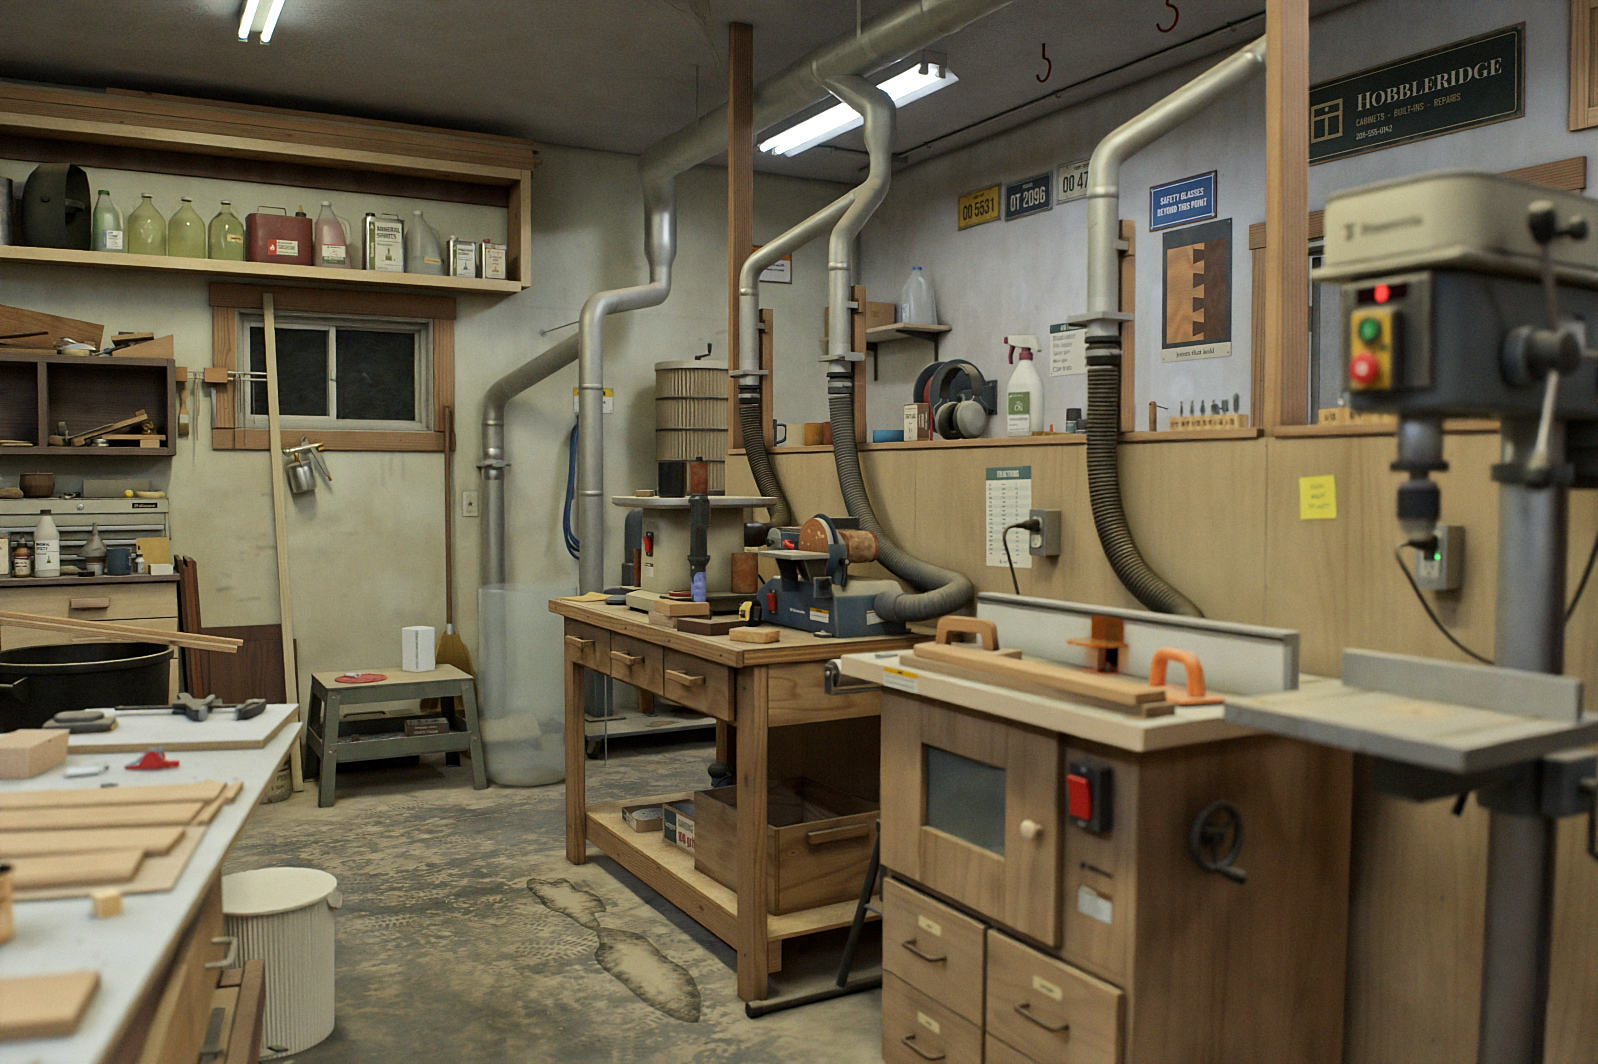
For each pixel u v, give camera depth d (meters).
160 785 1.986
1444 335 1.407
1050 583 2.848
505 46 4.461
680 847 3.600
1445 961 2.002
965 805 2.524
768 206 6.376
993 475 3.021
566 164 5.840
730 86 4.248
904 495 3.357
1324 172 4.106
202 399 5.106
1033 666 2.074
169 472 5.054
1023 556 2.928
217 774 2.118
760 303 6.374
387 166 5.287
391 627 5.523
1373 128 3.933
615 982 3.056
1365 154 3.967
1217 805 1.887
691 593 3.346
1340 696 1.600
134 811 1.829
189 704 2.526
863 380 3.543
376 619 5.489
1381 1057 2.107
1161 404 4.776
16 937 1.347
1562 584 1.582
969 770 2.526
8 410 4.753
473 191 5.609
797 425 3.891
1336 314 4.368
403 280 5.201
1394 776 1.484
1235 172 4.434
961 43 4.433
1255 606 2.338
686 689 3.147
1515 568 1.602
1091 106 5.072
